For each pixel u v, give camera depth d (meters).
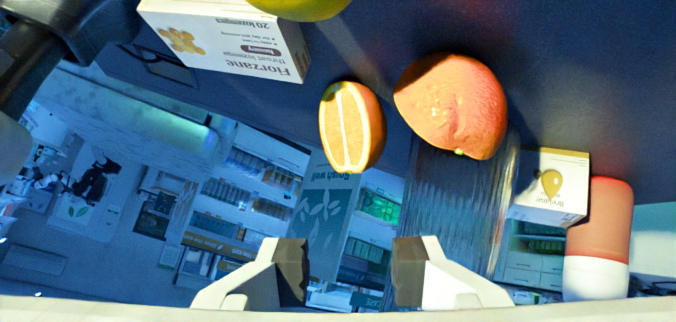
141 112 0.924
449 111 0.188
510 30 0.192
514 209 0.320
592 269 0.299
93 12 0.237
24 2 0.210
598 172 0.325
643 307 0.064
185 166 1.219
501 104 0.194
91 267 5.428
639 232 0.780
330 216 2.133
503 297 0.082
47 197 5.138
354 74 0.288
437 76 0.196
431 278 0.100
